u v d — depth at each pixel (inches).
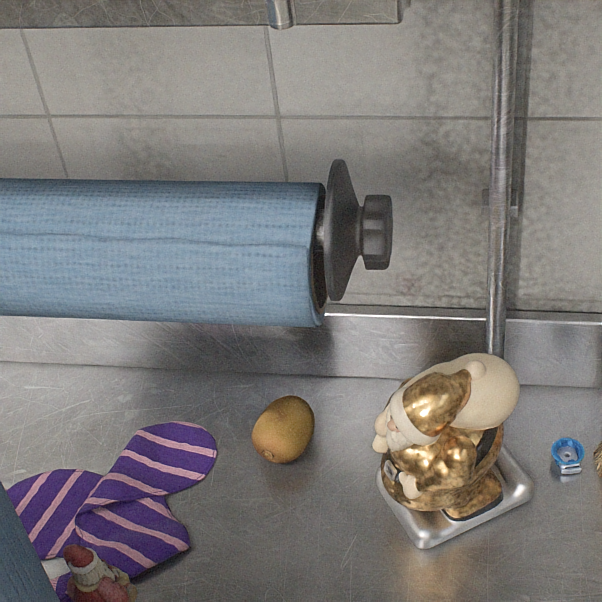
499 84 31.34
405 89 33.79
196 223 27.42
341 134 35.36
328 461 39.92
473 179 35.87
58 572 37.65
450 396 33.79
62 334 43.37
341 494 38.82
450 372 34.92
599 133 33.89
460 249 38.11
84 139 37.06
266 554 37.36
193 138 36.35
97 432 41.97
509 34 30.15
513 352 40.35
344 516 38.15
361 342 41.16
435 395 33.74
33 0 19.64
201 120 35.78
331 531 37.76
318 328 40.96
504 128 32.36
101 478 40.27
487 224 37.13
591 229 36.63
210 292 27.51
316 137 35.59
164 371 43.90
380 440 36.16
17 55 34.99
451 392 33.83
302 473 39.64
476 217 36.99
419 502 35.68
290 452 38.95
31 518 39.26
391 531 37.52
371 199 27.23
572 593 35.18
